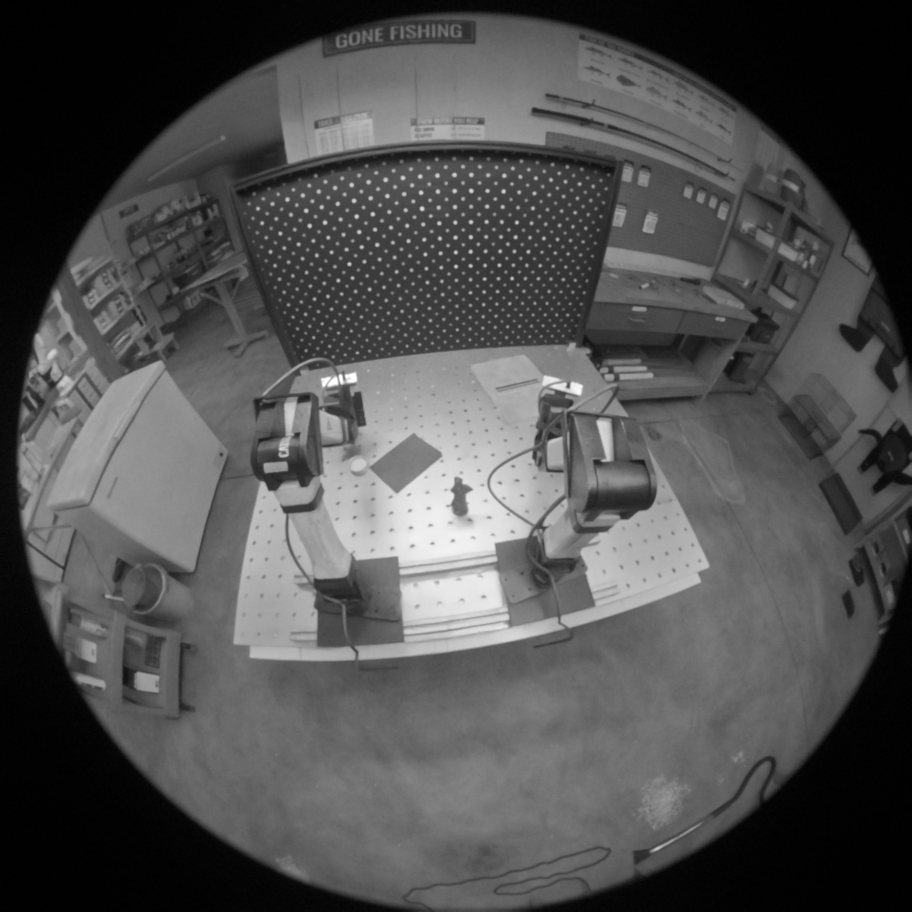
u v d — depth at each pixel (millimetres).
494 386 1081
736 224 1319
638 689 1015
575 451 352
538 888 434
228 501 1572
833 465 1571
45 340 1014
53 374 942
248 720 882
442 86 749
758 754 655
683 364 2071
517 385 1087
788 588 1184
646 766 790
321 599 591
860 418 1351
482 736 941
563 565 579
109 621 630
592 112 865
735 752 714
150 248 2393
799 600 1123
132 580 971
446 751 901
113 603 1053
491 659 1138
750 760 651
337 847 560
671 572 665
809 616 1045
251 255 717
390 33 436
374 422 974
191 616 1134
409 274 933
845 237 869
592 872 464
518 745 914
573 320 1174
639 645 1135
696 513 1537
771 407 2196
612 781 773
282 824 582
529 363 1173
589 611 624
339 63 535
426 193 721
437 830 673
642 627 1185
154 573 1089
